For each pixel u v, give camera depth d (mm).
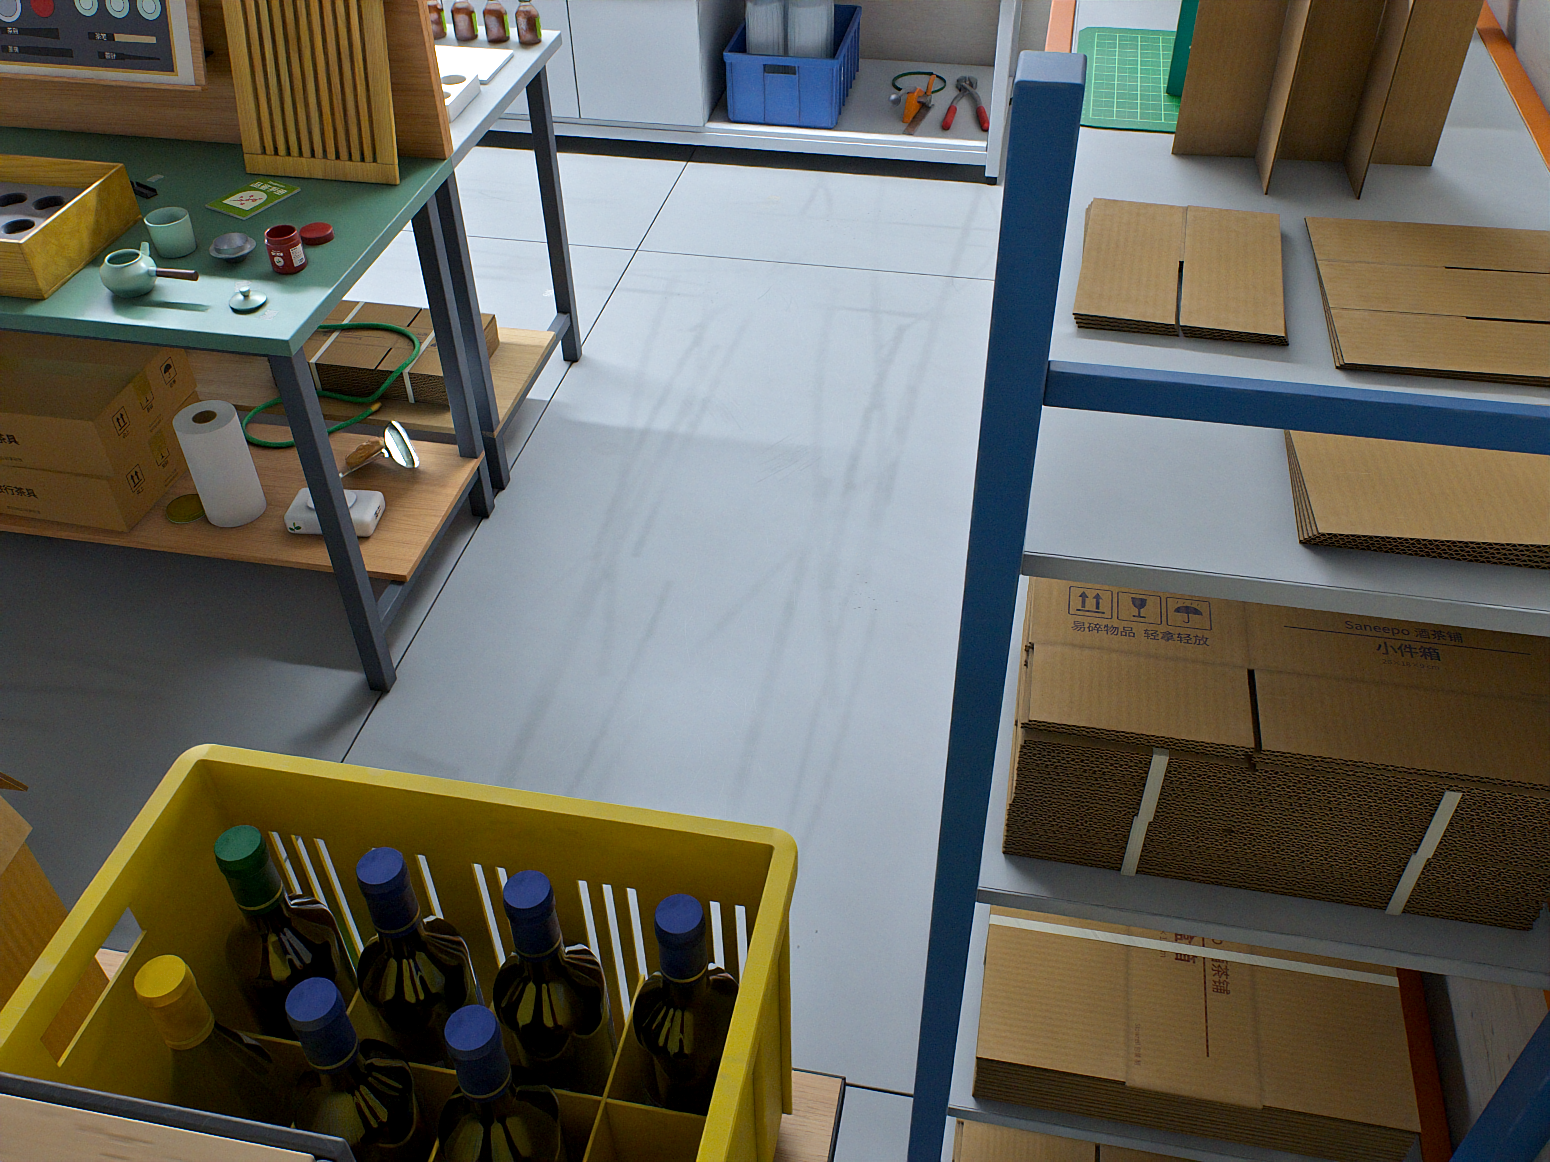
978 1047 1396
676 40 4075
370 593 2464
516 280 3778
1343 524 919
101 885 831
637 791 2403
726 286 3739
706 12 4108
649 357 3472
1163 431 1036
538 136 3072
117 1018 852
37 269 2101
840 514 2982
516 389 3079
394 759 2466
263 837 885
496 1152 814
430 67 2384
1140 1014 1421
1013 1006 1431
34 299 2130
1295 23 1260
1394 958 1134
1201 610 1182
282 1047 941
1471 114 1469
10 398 2608
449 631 2718
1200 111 1371
